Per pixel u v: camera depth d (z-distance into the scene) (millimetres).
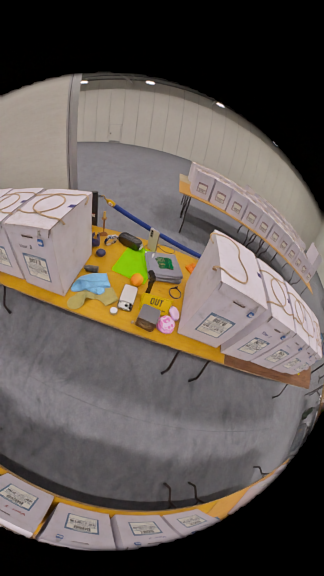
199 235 2468
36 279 881
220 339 735
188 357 1516
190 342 824
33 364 1428
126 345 1558
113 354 1515
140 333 838
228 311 570
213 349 807
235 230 2852
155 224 2471
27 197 695
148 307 796
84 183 3234
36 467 951
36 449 1052
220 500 261
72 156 824
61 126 580
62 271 783
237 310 541
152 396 1346
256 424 1072
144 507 721
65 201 646
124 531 172
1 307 1673
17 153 796
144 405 1308
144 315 776
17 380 1343
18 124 505
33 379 1364
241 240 2675
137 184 3352
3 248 763
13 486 338
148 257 1014
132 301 908
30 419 1188
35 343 1520
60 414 1241
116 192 3001
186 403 1306
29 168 941
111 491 869
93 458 1060
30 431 1133
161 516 304
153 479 932
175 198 3142
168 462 1023
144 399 1334
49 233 569
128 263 1040
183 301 929
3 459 924
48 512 318
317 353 331
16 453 993
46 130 608
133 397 1341
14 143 694
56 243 633
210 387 1368
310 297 2361
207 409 1263
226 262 526
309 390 982
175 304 925
